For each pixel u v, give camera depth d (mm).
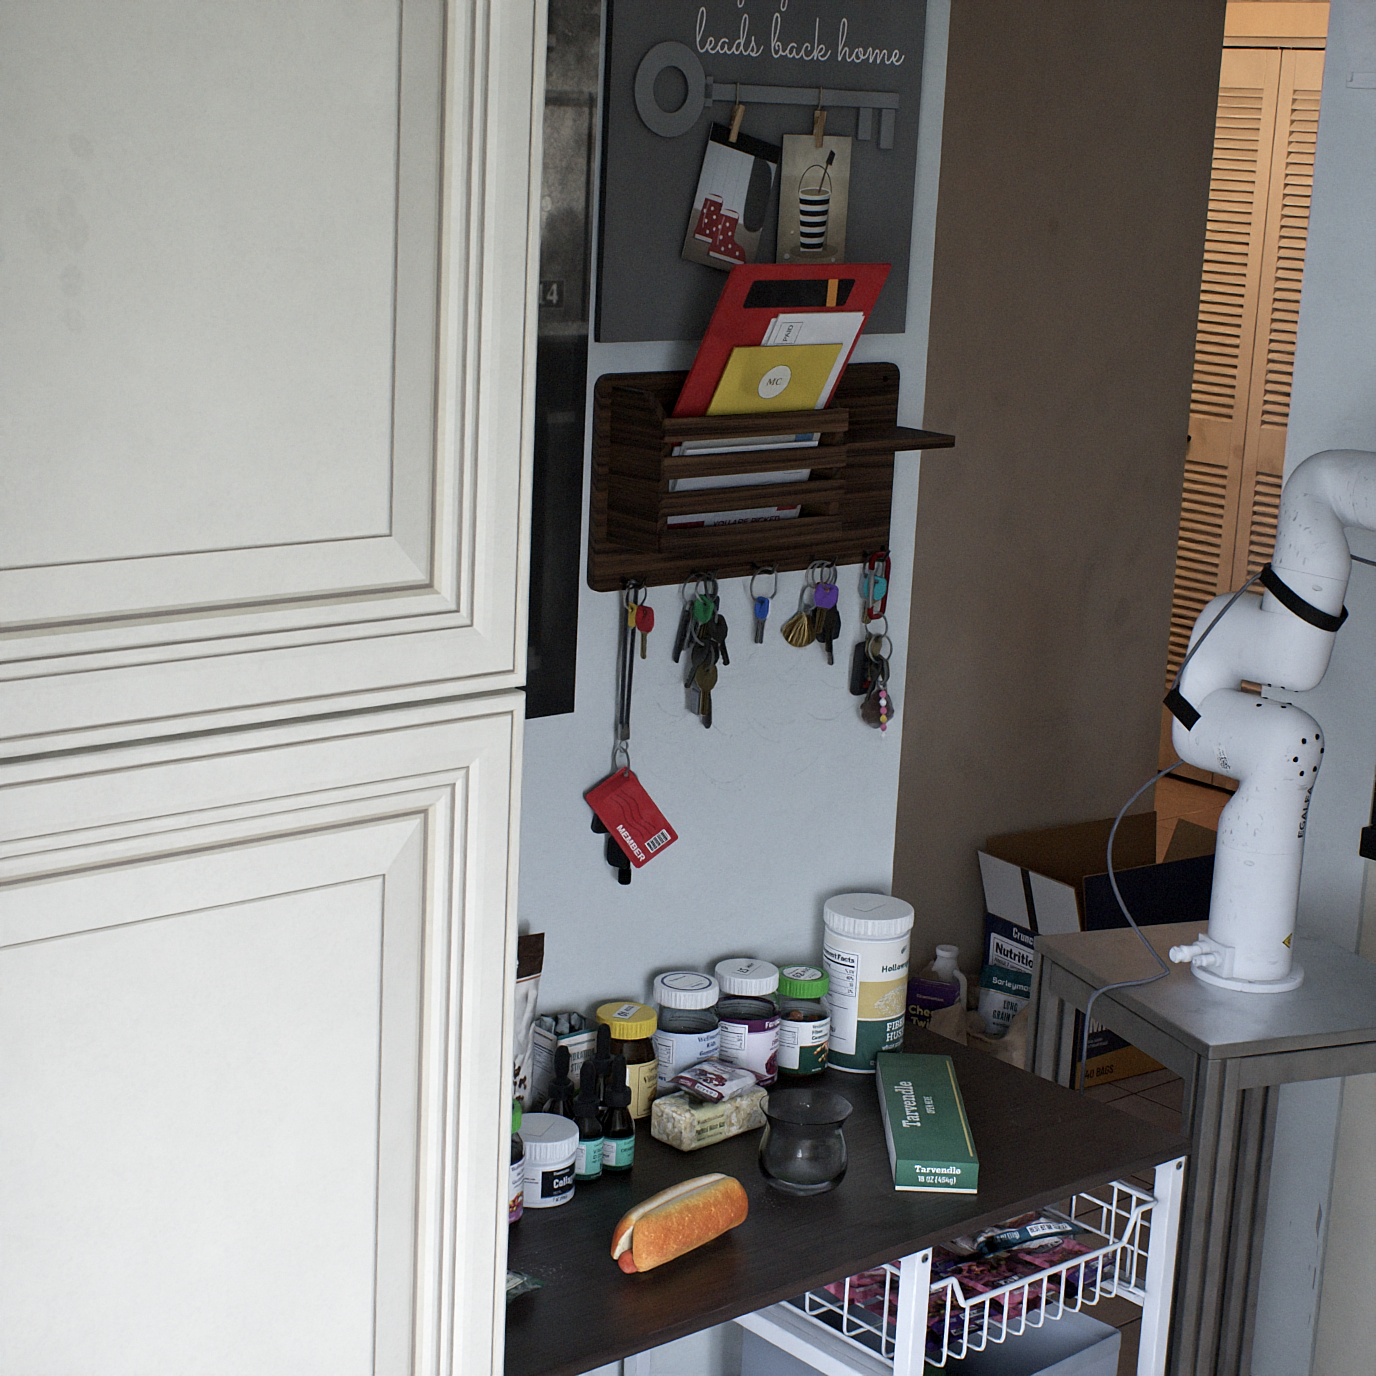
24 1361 1438
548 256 2244
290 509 1439
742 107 2366
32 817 1369
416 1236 1617
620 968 2522
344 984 1531
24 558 1339
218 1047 1481
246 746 1448
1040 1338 2592
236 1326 1530
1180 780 7160
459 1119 1612
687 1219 2142
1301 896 3439
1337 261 3283
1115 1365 2511
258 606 1446
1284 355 6726
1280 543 2766
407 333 1470
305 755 1476
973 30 4569
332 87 1402
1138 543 5165
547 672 2339
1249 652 2776
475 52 1459
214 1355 1524
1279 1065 2674
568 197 2246
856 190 2497
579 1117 2373
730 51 2358
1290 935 2815
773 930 2652
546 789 2413
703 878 2571
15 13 1276
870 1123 2480
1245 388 6822
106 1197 1451
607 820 2413
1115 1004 2802
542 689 2340
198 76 1348
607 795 2419
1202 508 6980
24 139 1292
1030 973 4761
